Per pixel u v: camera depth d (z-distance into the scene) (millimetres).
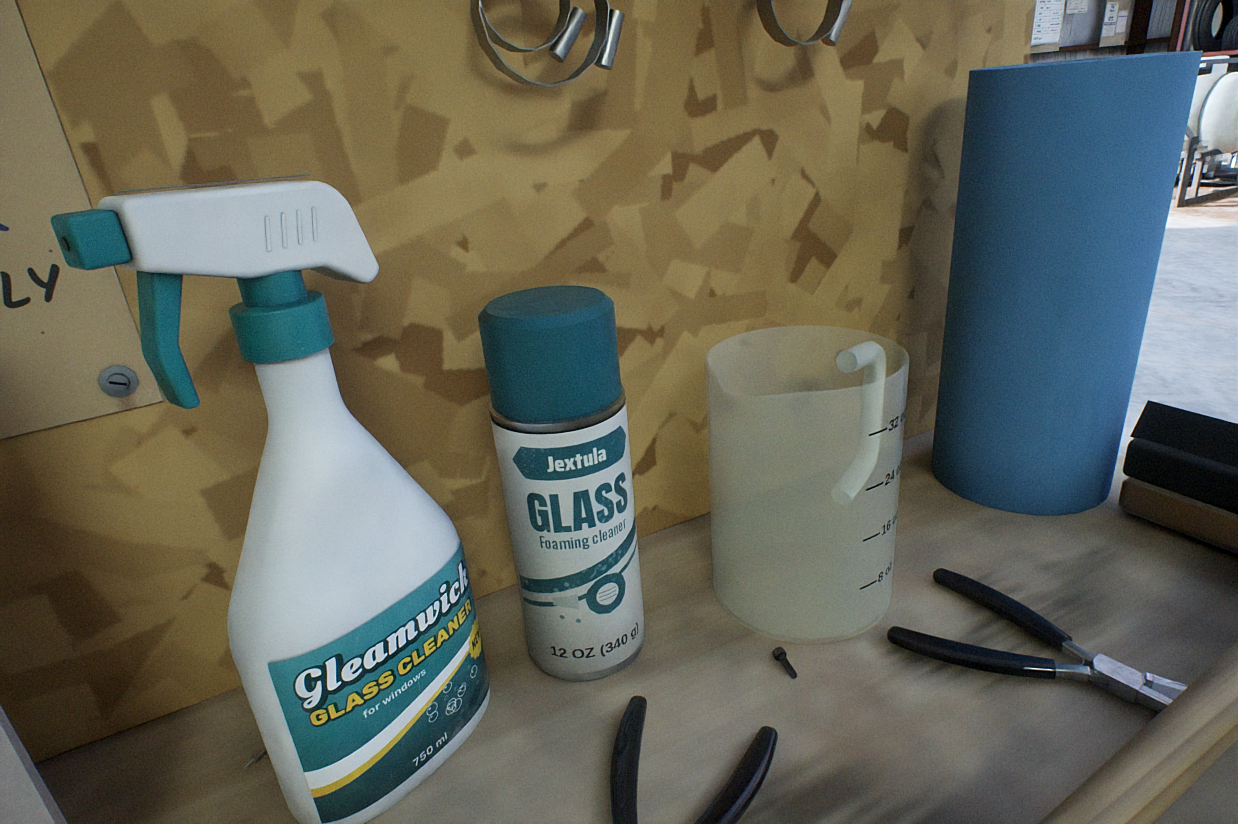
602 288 437
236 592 286
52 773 367
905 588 441
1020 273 447
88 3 291
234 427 366
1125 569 440
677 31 408
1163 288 3850
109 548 357
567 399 330
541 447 337
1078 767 321
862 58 472
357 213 361
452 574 334
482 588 465
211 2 309
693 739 353
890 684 374
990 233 454
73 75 295
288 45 326
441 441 420
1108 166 408
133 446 348
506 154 386
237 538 384
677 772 336
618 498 362
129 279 326
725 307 484
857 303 539
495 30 332
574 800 328
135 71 304
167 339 239
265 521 280
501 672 405
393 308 384
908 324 571
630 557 382
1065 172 415
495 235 397
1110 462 493
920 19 483
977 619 411
